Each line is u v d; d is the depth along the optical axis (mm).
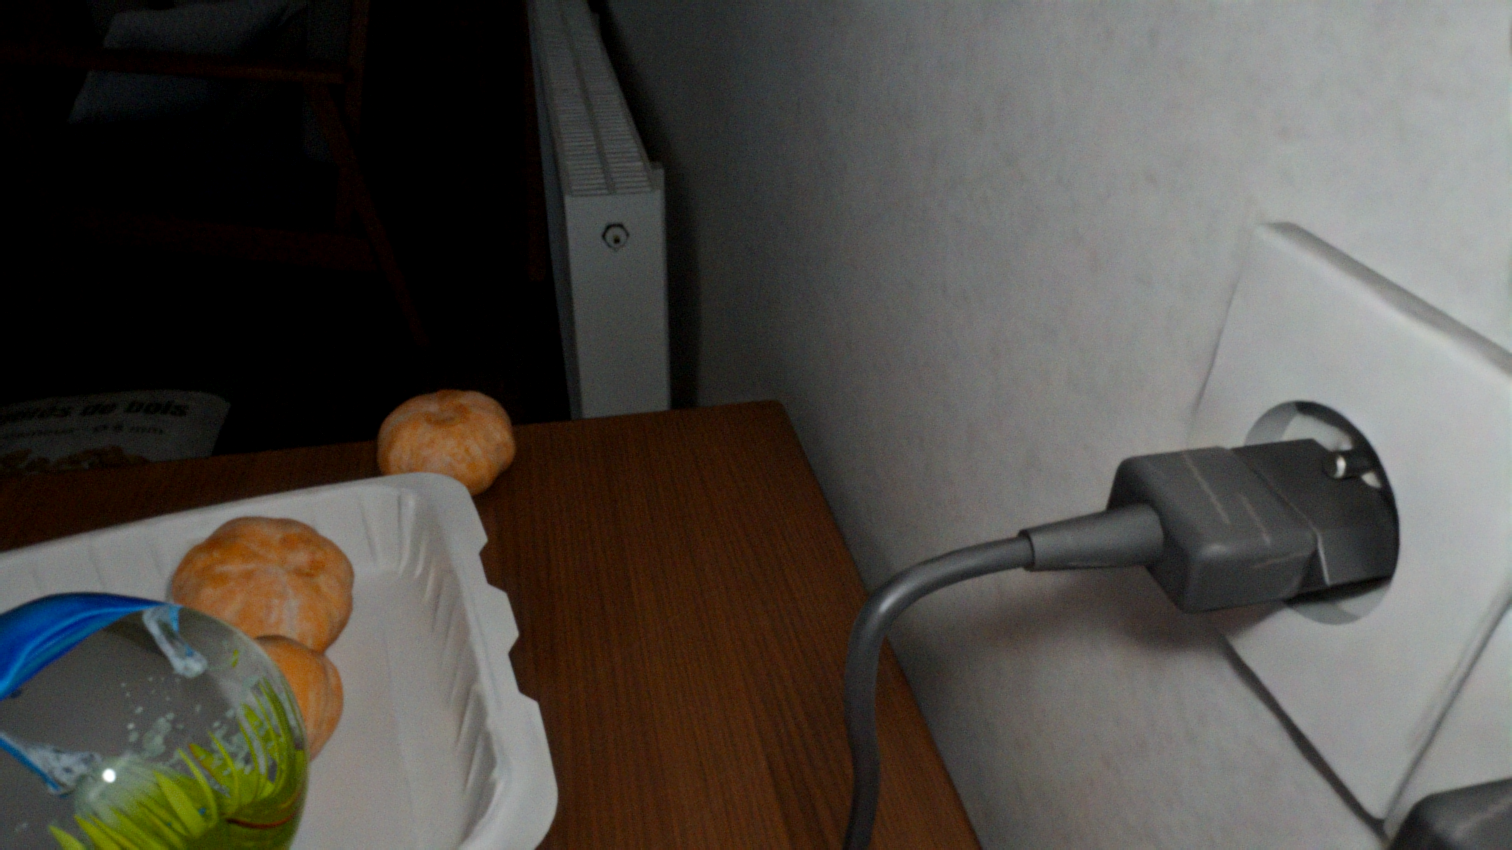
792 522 458
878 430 445
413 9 2109
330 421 1797
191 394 1465
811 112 497
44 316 2093
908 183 379
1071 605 288
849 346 475
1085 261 262
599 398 944
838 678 381
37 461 1266
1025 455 307
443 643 373
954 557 163
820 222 502
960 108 328
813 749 354
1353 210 175
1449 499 151
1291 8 184
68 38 3413
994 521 334
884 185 405
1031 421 301
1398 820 167
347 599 372
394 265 1921
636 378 941
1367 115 170
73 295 1924
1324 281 171
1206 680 229
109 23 3650
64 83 3469
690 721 363
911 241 382
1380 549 166
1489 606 147
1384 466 162
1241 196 202
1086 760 289
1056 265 277
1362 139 171
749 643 395
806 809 334
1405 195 164
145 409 1399
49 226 1848
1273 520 165
